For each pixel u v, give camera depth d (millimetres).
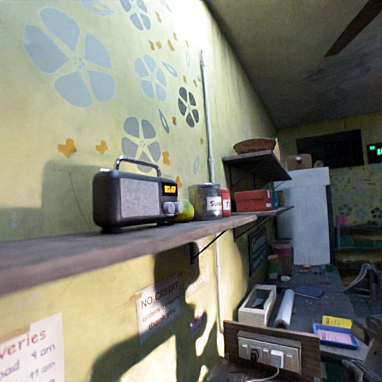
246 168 1383
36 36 352
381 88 2221
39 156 353
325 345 865
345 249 3010
